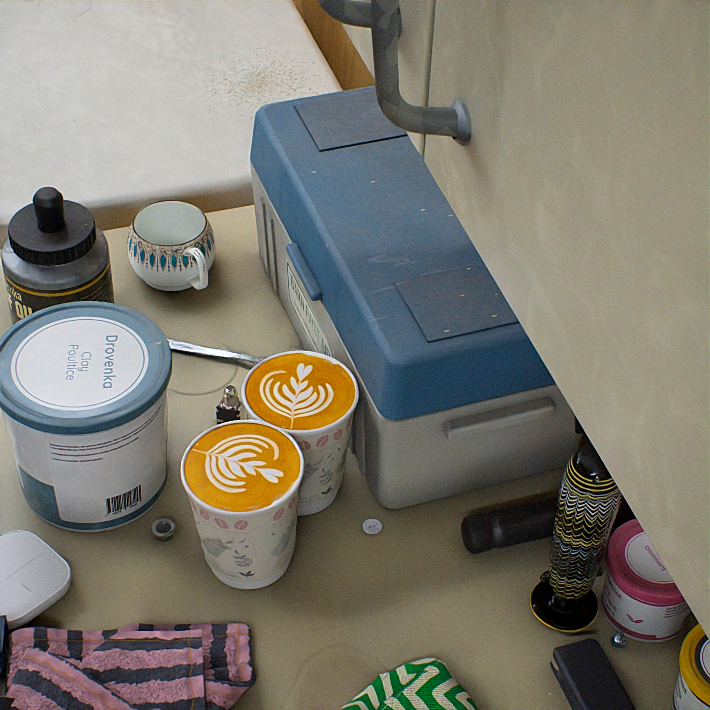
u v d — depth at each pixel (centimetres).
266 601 115.2
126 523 119.9
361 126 131.2
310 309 127.6
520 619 114.7
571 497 105.0
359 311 114.9
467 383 113.7
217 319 138.1
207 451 111.2
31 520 120.2
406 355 110.8
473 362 112.6
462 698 106.2
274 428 112.7
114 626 113.0
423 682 106.4
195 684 106.1
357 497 123.0
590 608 114.8
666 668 111.9
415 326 113.1
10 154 157.0
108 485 115.7
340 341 120.2
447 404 114.3
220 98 165.7
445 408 114.4
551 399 118.2
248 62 171.1
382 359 111.5
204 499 108.1
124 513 118.9
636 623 112.2
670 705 109.5
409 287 116.0
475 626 114.1
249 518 107.9
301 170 126.7
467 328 112.8
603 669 108.6
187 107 164.2
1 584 113.2
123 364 114.6
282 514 109.6
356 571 117.5
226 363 134.0
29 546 115.9
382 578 117.1
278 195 130.1
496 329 113.1
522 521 117.9
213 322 137.8
